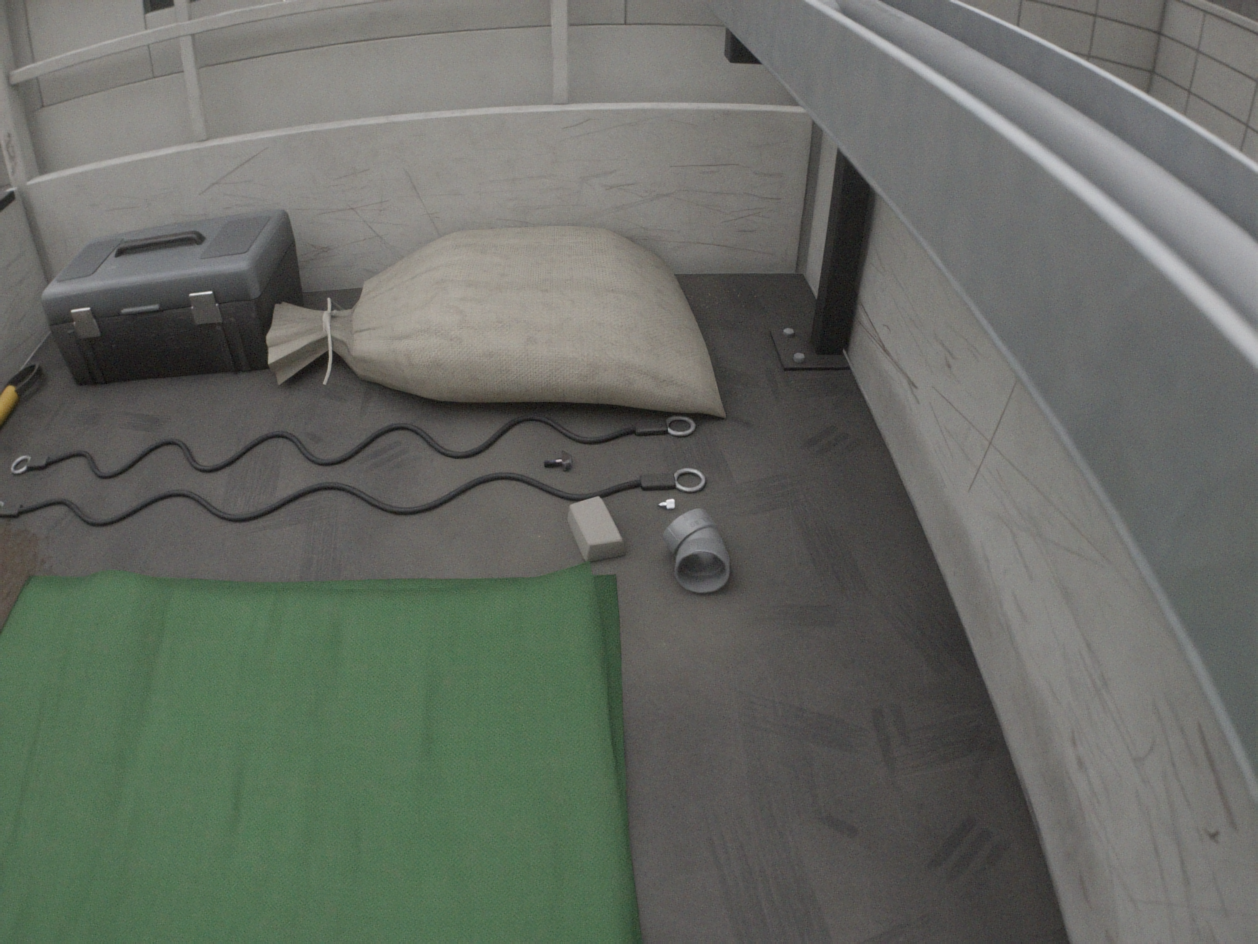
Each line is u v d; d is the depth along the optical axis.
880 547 0.869
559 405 1.058
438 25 1.111
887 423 1.012
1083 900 0.506
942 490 0.848
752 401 1.071
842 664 0.749
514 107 1.161
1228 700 0.177
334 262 1.281
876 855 0.592
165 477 0.932
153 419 1.025
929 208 0.388
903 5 0.785
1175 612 0.208
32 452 0.961
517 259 1.084
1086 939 0.488
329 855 0.576
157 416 1.030
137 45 0.998
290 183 1.179
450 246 1.101
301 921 0.522
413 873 0.571
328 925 0.523
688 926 0.548
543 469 0.961
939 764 0.657
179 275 0.999
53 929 0.450
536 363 0.978
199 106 1.089
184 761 0.627
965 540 0.790
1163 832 0.424
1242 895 0.327
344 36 1.101
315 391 1.077
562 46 1.108
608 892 0.567
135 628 0.718
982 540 0.751
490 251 1.095
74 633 0.692
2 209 1.038
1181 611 0.205
